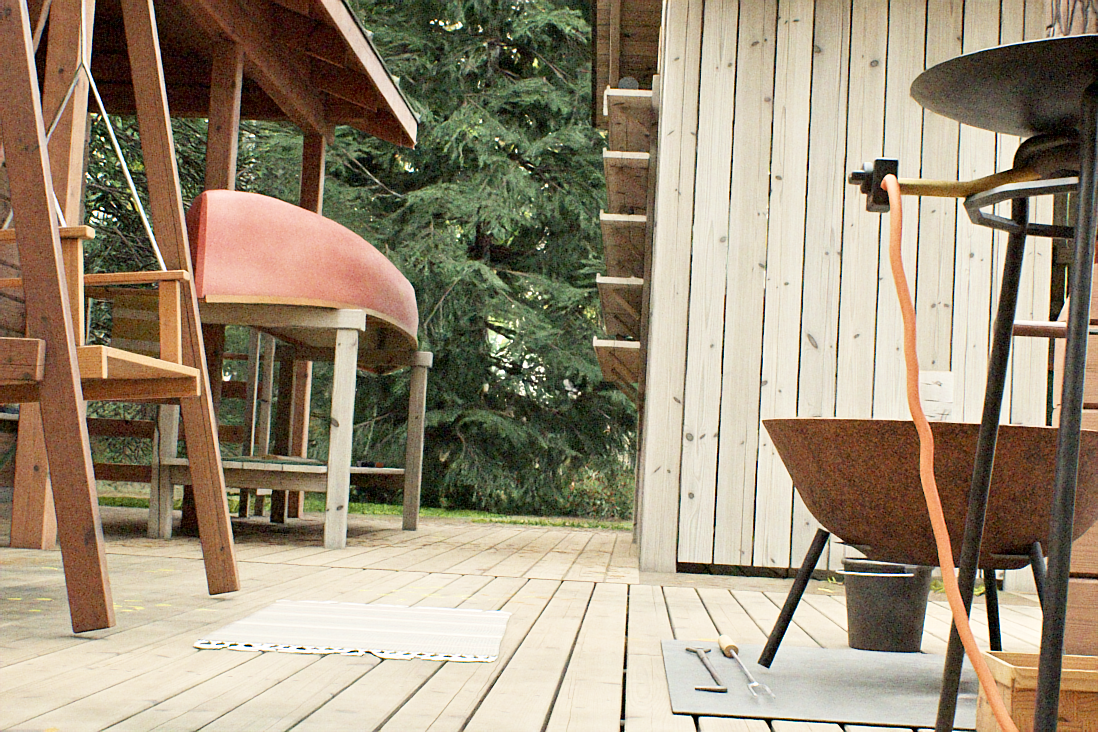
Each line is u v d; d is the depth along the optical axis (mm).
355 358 6068
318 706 2184
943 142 5688
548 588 4604
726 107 5732
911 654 3210
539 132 12530
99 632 2880
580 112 12132
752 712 2282
